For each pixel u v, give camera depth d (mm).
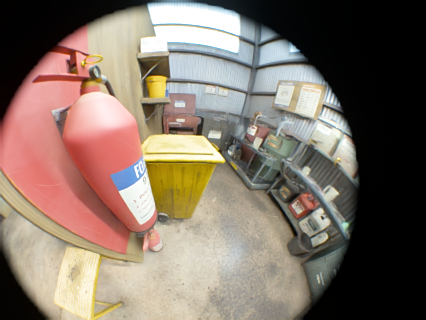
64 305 185
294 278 486
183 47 1293
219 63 1533
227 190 1549
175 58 1518
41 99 71
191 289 646
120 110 146
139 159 224
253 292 542
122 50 265
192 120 2167
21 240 542
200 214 1223
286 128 1267
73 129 108
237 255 837
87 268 403
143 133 887
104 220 338
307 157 949
